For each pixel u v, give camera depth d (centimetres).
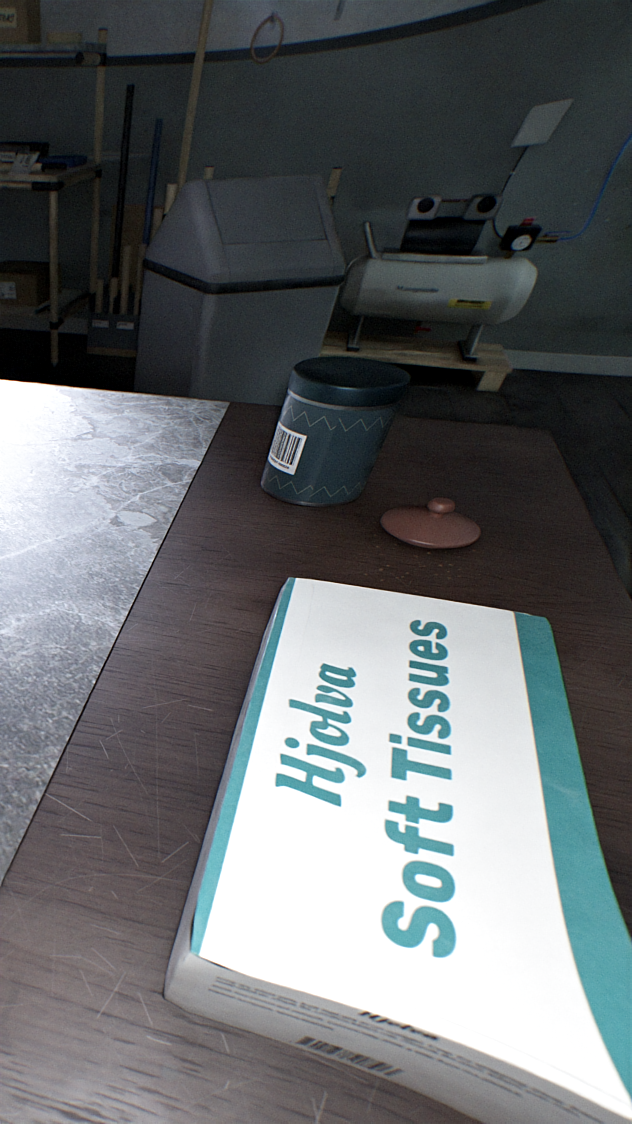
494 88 229.3
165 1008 24.8
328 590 34.5
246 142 251.0
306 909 21.1
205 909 21.2
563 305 262.5
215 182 156.9
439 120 235.3
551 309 264.4
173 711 36.5
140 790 32.4
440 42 226.2
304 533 51.2
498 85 228.8
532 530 51.4
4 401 72.7
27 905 28.0
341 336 283.8
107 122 257.8
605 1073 18.1
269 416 69.3
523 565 47.7
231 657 40.0
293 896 21.5
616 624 42.4
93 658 39.8
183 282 167.9
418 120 236.3
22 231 295.4
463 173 242.3
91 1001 25.0
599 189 238.9
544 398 254.9
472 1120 22.5
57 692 37.5
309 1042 22.6
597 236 246.4
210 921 20.9
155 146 256.3
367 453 50.9
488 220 249.5
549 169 237.7
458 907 21.1
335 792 24.6
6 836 30.4
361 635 31.7
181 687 38.0
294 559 48.4
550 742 26.5
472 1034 18.5
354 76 233.4
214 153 255.9
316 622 32.5
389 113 236.7
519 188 242.0
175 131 254.2
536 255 253.5
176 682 38.3
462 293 241.3
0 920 27.5
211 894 21.6
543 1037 18.4
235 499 55.5
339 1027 20.5
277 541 50.3
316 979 19.5
